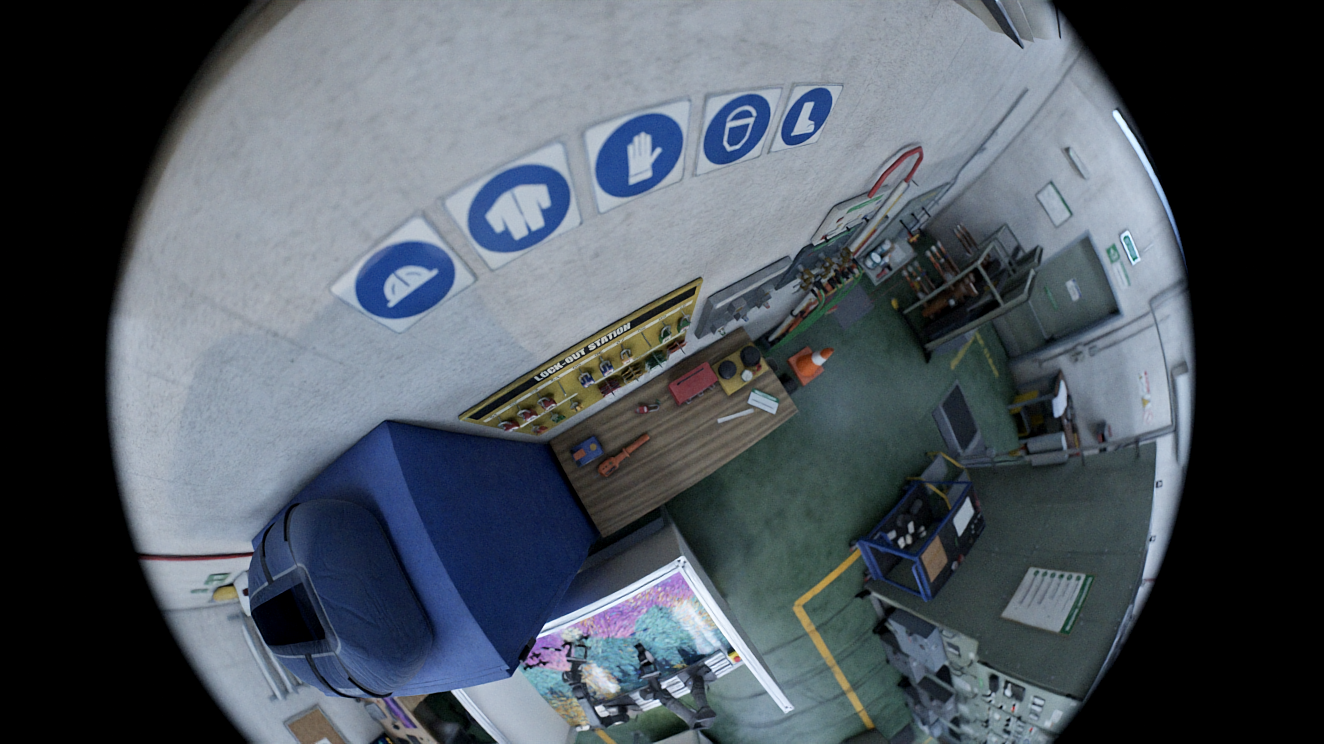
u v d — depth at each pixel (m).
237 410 0.196
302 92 0.070
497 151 0.246
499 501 0.809
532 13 0.135
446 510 0.558
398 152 0.180
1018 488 1.411
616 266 0.566
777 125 0.402
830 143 0.507
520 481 1.035
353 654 0.232
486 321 0.482
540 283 0.484
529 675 1.301
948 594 1.283
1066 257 1.324
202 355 0.110
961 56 0.262
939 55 0.271
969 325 1.977
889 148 0.627
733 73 0.278
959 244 2.770
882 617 2.003
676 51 0.226
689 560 1.109
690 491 2.370
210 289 0.093
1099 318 1.048
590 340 0.767
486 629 0.426
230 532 0.275
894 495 2.330
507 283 0.436
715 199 0.529
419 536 0.456
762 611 2.099
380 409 0.476
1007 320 2.564
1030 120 0.891
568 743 1.015
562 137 0.272
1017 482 1.468
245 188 0.080
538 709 1.136
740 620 2.082
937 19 0.170
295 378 0.268
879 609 2.032
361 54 0.084
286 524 0.322
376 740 0.717
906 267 2.977
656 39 0.205
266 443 0.282
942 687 1.056
